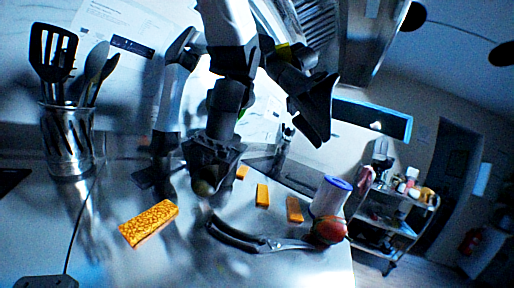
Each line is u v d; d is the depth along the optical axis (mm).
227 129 182
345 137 1226
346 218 1016
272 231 207
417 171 464
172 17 194
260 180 465
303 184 522
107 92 140
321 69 1206
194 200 229
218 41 107
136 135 241
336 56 988
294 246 163
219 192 301
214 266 99
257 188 370
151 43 189
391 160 625
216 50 126
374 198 901
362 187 751
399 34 338
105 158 158
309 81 152
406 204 605
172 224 139
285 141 1123
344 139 1232
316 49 878
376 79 940
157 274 52
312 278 96
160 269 60
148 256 66
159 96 287
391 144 846
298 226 235
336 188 258
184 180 287
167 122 229
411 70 526
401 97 742
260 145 923
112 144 176
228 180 327
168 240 107
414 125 644
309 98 143
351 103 2260
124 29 103
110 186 115
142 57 188
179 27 229
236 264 113
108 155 167
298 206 310
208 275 82
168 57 189
